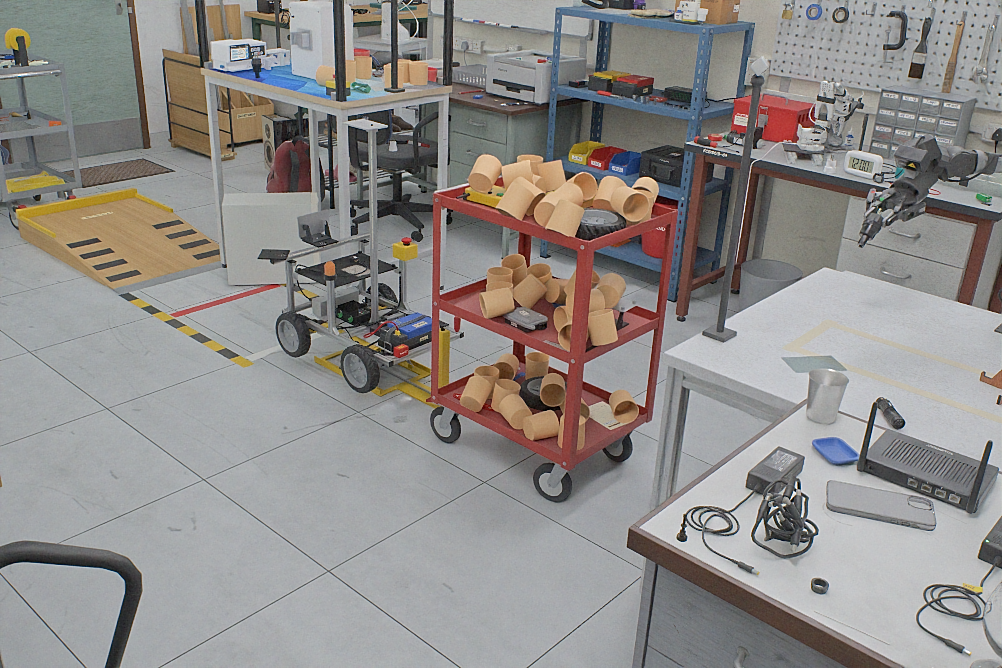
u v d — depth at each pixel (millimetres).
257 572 2470
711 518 1464
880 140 3661
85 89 5950
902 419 1858
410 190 5746
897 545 1422
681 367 2125
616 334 2614
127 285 4170
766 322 2330
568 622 2350
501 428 2825
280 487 2827
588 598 2434
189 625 2282
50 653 2180
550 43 4838
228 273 4202
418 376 3501
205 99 6049
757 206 4308
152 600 2356
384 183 5441
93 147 6101
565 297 2855
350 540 2610
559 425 2898
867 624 1260
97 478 2828
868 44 3757
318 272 3447
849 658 1230
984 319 2409
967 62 3534
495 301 2716
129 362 3521
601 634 2316
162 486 2805
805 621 1261
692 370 2107
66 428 3078
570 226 2432
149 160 6109
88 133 6049
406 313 3553
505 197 2562
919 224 3275
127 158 6130
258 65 3866
